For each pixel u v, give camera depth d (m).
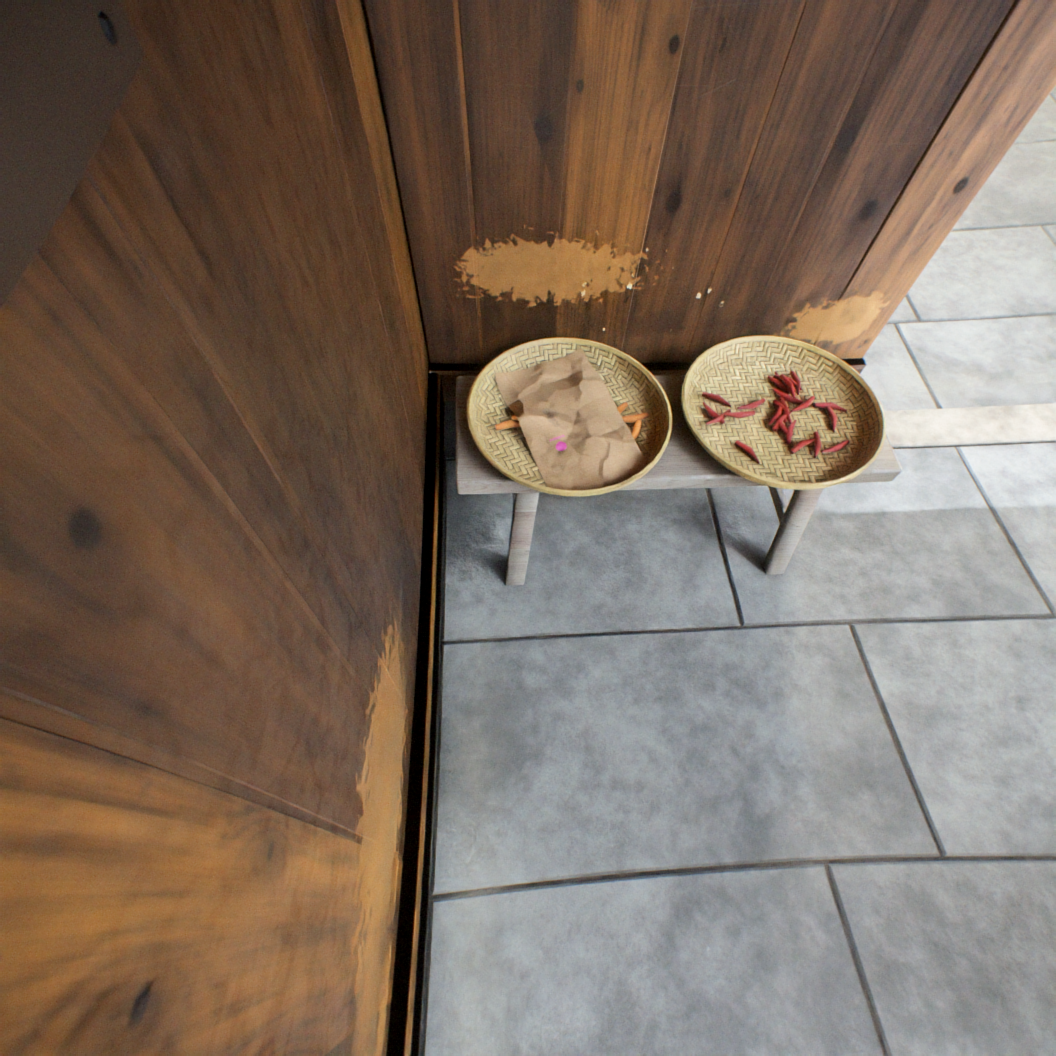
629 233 0.970
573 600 1.244
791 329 1.169
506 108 0.816
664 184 0.914
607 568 1.290
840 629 1.257
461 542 1.296
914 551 1.371
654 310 1.100
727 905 0.994
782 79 0.823
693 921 0.979
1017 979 0.989
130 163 0.236
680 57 0.790
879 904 1.016
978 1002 0.970
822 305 1.129
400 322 0.838
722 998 0.937
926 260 1.076
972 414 1.593
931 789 1.111
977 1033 0.953
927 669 1.227
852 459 1.043
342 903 0.475
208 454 0.273
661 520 1.365
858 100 0.856
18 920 0.177
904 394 1.625
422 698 0.833
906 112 0.877
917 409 1.600
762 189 0.935
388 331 0.738
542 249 0.979
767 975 0.955
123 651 0.212
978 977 0.984
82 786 0.195
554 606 1.234
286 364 0.374
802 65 0.814
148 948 0.232
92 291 0.209
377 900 0.597
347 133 0.594
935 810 1.094
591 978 0.934
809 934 0.986
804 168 0.918
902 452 1.520
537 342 1.086
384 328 0.716
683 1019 0.922
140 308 0.233
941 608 1.301
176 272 0.258
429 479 1.023
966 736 1.165
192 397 0.263
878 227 1.011
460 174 0.877
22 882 0.177
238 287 0.315
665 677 1.174
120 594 0.211
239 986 0.305
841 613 1.276
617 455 0.992
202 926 0.268
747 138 0.875
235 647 0.292
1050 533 1.422
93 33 0.223
